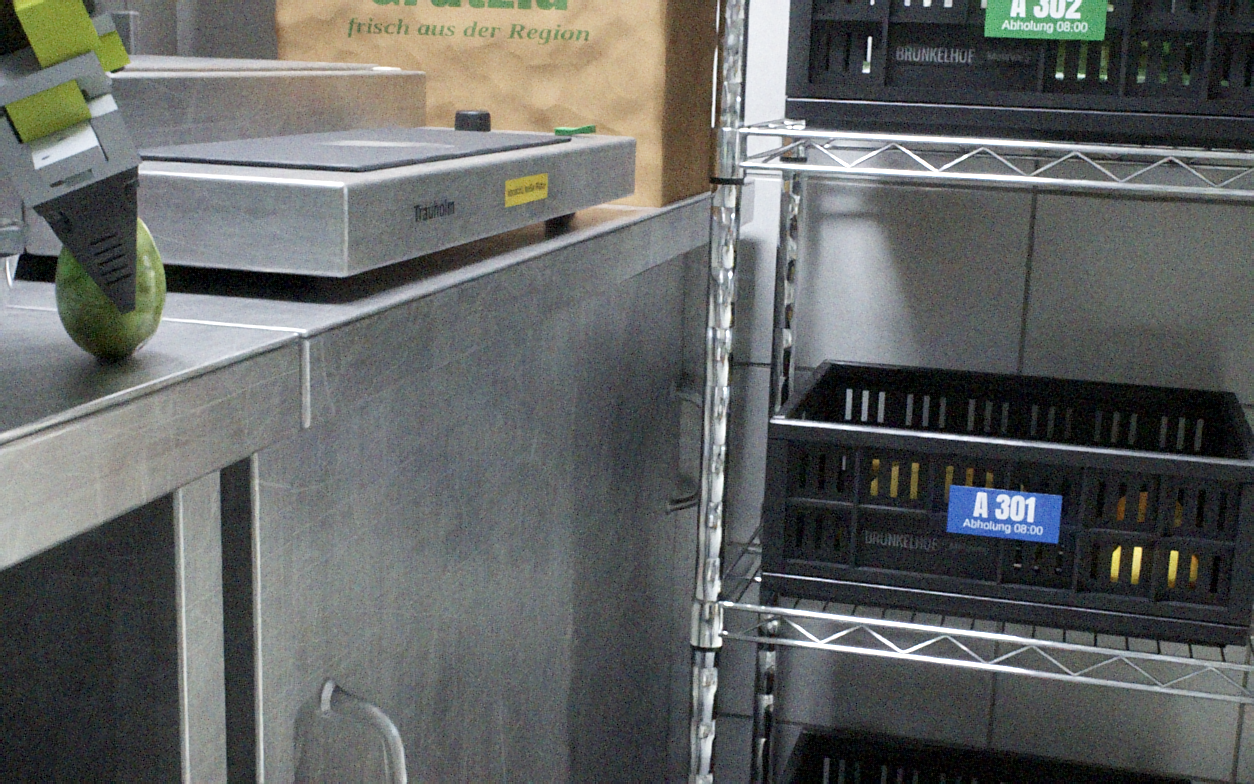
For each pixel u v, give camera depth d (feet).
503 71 4.299
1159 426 5.114
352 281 2.751
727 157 4.251
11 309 2.357
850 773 5.607
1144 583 4.305
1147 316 5.238
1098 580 4.334
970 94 4.139
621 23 4.192
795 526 4.518
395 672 3.012
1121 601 4.297
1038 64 4.114
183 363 2.016
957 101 4.150
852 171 4.191
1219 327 5.189
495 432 3.437
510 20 4.265
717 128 4.250
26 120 1.697
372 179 2.574
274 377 2.195
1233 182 5.093
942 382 5.250
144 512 2.197
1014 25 4.076
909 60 4.191
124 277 1.903
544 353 3.718
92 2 1.867
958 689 5.645
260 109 3.354
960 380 5.234
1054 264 5.280
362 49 4.392
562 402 3.887
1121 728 5.527
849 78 4.240
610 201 3.909
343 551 2.741
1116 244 5.218
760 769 5.710
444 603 3.230
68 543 2.500
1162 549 4.275
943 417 5.470
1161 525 4.234
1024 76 4.128
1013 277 5.321
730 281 4.337
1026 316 5.335
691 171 4.651
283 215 2.501
